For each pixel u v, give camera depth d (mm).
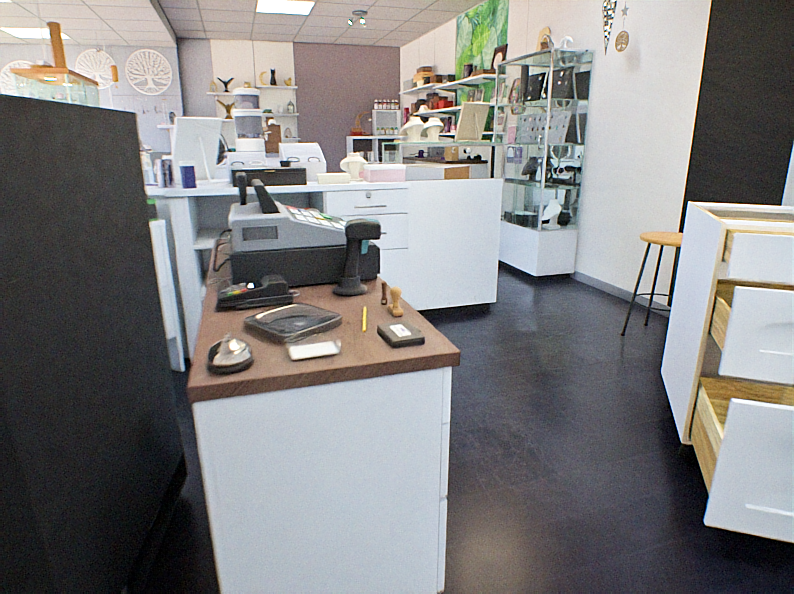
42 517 835
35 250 855
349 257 1329
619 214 3639
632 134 3443
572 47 3952
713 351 2137
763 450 1251
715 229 1568
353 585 1081
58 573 872
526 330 3075
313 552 1025
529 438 1963
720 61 2757
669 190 3188
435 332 1084
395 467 1026
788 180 2484
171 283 2403
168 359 1536
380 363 942
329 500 1001
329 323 1139
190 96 7170
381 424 987
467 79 5115
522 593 1283
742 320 1313
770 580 1301
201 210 2897
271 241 1368
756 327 1305
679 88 3037
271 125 4320
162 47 6771
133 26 5543
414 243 3128
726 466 1285
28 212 839
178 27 6305
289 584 1030
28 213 838
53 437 884
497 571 1352
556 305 3533
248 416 900
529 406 2199
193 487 1688
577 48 3896
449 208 3132
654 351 2757
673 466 1780
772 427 1220
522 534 1481
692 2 2884
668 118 3139
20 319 805
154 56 6763
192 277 2476
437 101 6138
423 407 1005
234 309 1236
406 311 1217
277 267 1383
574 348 2806
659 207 3279
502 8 4884
